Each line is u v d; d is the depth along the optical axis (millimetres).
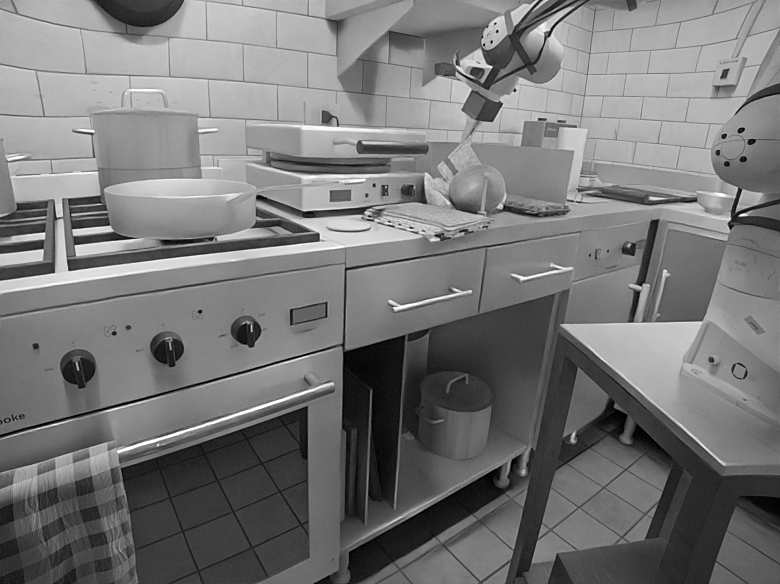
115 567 588
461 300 961
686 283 1381
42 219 1016
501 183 1013
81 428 581
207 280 625
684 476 965
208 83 1190
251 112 1278
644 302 1386
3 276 523
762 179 521
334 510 921
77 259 568
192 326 632
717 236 1281
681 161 1848
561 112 2088
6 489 492
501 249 988
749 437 516
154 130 870
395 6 1117
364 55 1428
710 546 510
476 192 984
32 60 956
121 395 602
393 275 825
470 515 1342
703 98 1734
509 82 987
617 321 1446
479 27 1332
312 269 719
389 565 1171
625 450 1646
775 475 485
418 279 866
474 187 986
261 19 1215
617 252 1307
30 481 503
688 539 516
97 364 572
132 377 604
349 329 802
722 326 620
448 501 1391
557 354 832
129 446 575
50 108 998
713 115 1715
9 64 939
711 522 496
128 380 602
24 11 933
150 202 641
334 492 905
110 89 1059
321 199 948
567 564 907
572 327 812
